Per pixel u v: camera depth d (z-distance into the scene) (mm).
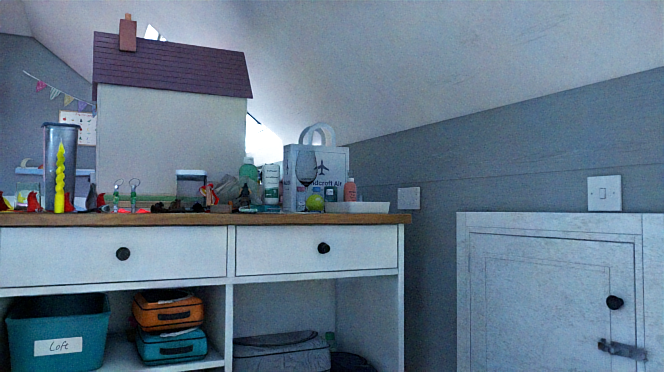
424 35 1523
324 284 2144
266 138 3454
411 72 1716
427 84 1718
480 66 1491
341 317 2108
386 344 1789
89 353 1363
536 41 1292
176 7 2383
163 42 2091
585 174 1314
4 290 1245
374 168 2279
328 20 1750
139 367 1405
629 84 1208
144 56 2005
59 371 1334
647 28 1086
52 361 1326
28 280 1267
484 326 1602
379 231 1707
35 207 1336
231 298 1497
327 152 2047
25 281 1264
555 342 1363
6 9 4107
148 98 1937
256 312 2013
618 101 1232
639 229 1163
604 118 1265
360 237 1675
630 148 1202
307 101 2388
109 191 1866
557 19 1201
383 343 1807
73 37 3920
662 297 1113
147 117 1933
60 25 3855
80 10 3268
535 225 1434
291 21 1895
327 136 2592
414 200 1976
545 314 1395
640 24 1088
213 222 1438
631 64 1183
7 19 4325
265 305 2030
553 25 1221
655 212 1149
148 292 1633
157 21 2661
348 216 1623
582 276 1294
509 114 1552
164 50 2066
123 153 1891
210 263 1462
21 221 1238
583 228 1295
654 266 1130
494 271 1573
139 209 1880
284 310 2064
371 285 1893
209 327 1676
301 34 1929
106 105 1872
